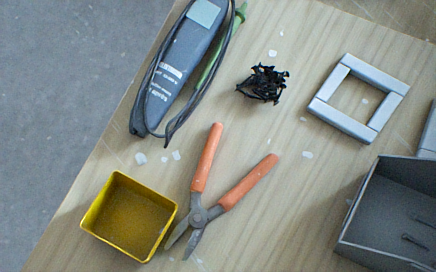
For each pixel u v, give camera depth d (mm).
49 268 420
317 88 465
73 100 1399
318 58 473
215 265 421
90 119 1385
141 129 431
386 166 417
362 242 423
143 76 469
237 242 426
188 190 439
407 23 595
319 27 482
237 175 443
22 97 1400
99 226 427
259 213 433
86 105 1396
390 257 360
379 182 437
